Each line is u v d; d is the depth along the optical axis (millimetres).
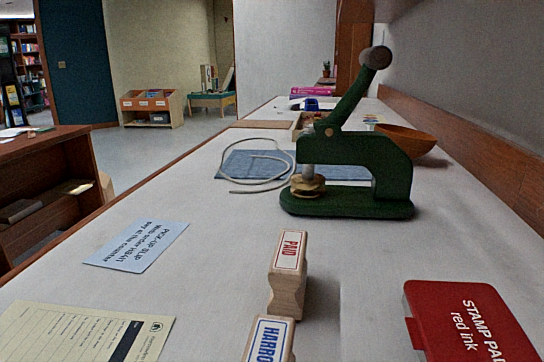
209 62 7967
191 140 4618
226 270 286
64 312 231
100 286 263
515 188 389
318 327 224
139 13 5393
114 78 5480
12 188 1497
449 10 681
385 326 223
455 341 186
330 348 206
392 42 1373
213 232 350
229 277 277
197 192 458
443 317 205
